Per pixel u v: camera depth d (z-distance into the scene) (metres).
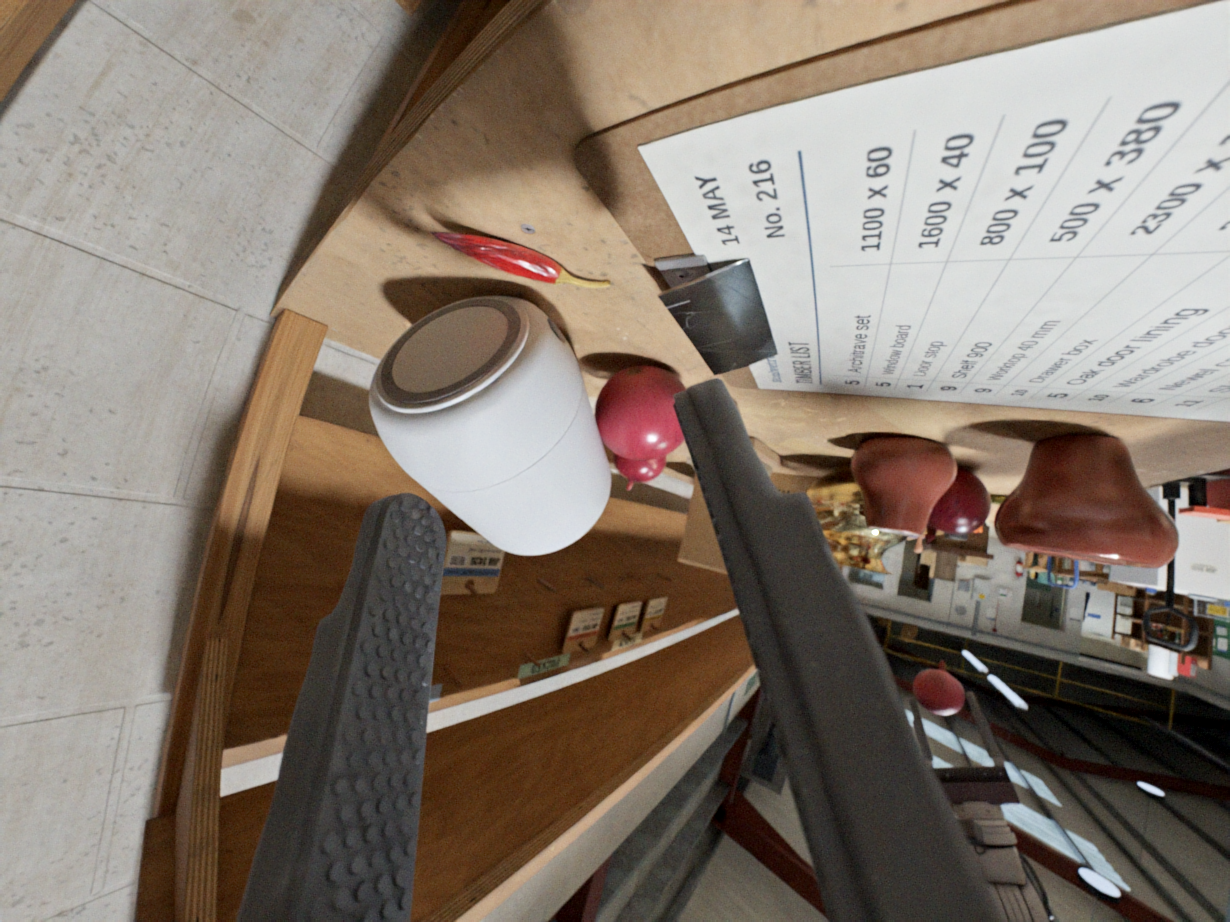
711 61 0.077
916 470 0.290
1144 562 0.165
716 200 0.117
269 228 0.347
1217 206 0.064
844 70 0.069
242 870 0.234
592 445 0.258
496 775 0.430
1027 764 6.285
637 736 0.592
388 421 0.177
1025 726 8.302
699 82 0.082
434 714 0.579
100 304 0.253
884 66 0.066
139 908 0.188
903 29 0.060
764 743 3.174
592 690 0.731
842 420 0.313
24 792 0.225
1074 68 0.053
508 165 0.123
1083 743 7.208
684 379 0.314
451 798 0.374
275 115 0.329
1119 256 0.086
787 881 2.594
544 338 0.195
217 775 0.228
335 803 0.051
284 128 0.338
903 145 0.080
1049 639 6.929
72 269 0.236
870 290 0.139
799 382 0.249
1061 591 7.167
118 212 0.252
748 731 3.125
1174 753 6.378
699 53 0.075
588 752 0.523
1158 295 0.092
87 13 0.212
